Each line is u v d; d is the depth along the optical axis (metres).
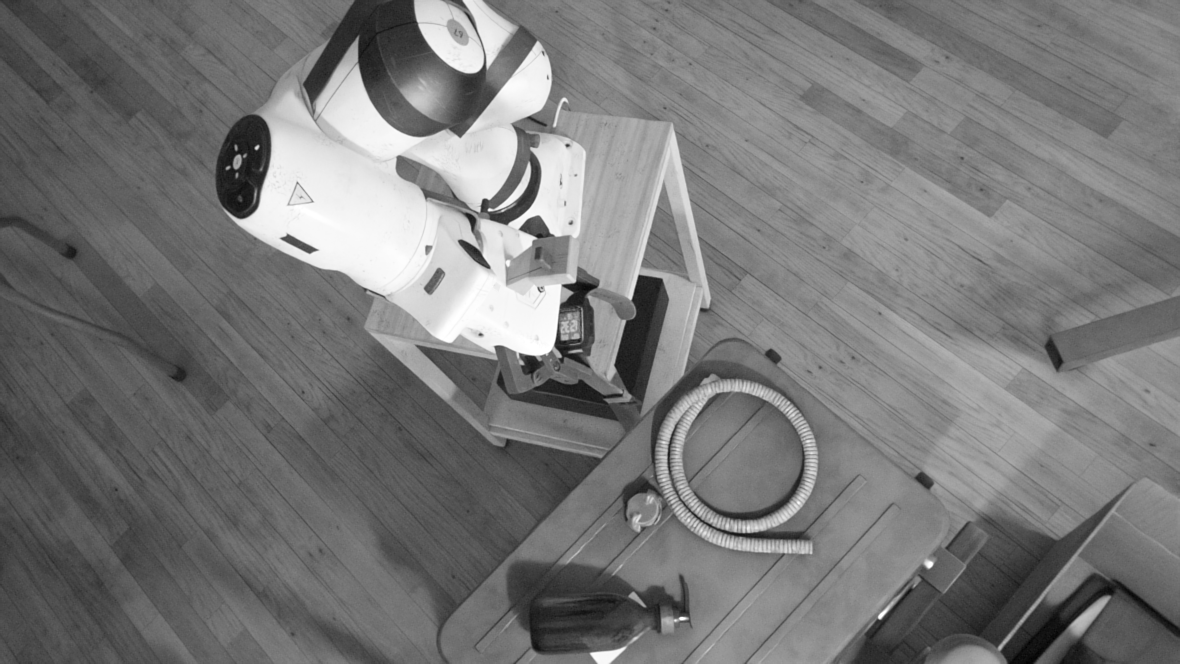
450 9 0.678
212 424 2.204
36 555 2.172
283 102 0.686
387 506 2.042
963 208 2.022
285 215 0.652
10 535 2.205
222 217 2.417
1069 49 2.106
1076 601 1.672
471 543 1.975
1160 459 1.767
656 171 1.421
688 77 2.284
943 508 1.122
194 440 2.198
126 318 2.363
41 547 2.177
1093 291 1.903
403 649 1.924
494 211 1.288
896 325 1.959
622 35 2.369
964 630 1.729
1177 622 1.630
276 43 2.595
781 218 2.099
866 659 1.285
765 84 2.233
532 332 0.809
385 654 1.928
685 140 2.222
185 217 2.441
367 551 2.015
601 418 1.857
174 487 2.164
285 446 2.145
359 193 0.676
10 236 2.535
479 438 2.056
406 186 0.726
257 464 2.142
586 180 1.441
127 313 2.368
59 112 2.665
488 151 1.209
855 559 1.118
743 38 2.292
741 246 2.095
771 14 2.301
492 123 1.115
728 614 1.125
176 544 2.111
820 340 1.980
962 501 1.809
